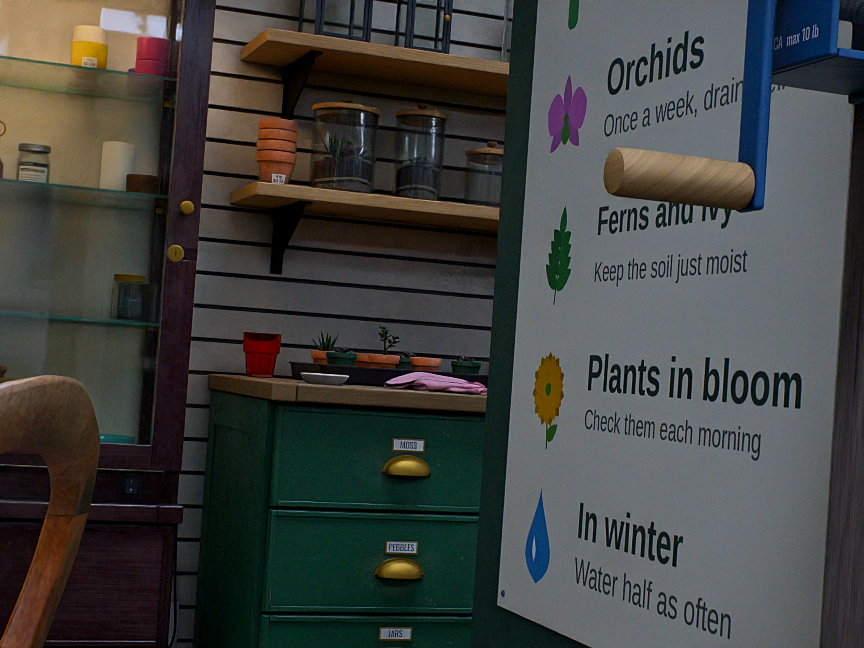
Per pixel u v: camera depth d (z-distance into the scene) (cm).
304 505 290.1
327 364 316.6
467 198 364.0
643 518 126.7
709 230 120.0
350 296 353.8
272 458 289.4
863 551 84.2
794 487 106.2
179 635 339.8
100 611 293.5
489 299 366.0
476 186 364.8
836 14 77.8
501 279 161.2
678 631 119.9
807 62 79.8
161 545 297.7
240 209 345.6
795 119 109.6
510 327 157.9
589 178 141.5
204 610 331.8
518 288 156.6
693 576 118.3
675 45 127.6
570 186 145.4
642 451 127.7
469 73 340.8
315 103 351.0
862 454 85.0
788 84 85.8
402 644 297.3
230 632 306.8
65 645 290.9
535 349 150.3
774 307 110.4
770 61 80.0
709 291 119.3
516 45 162.1
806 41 79.8
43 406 107.6
